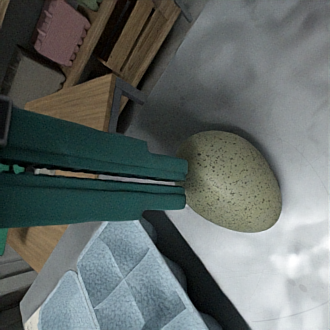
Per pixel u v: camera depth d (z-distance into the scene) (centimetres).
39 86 114.3
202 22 19.7
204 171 11.0
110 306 19.0
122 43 120.7
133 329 18.3
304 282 12.4
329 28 13.3
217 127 17.3
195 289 16.5
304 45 14.1
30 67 106.0
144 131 22.5
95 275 21.0
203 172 11.1
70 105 58.8
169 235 18.8
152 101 22.4
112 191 6.7
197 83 19.1
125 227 20.3
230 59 17.3
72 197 5.9
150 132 21.9
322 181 12.5
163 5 133.0
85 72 153.3
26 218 5.1
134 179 22.5
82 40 113.5
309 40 13.9
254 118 15.5
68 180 5.9
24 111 5.2
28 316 33.1
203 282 16.2
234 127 16.4
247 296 14.2
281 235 13.4
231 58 17.3
